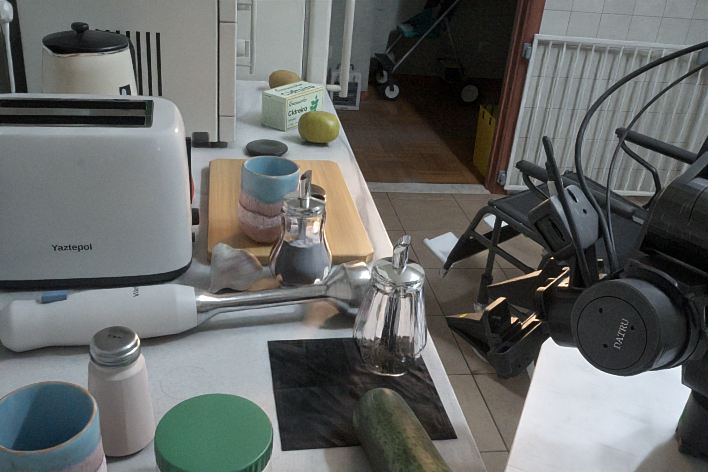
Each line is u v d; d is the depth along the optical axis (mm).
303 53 1728
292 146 1322
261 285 875
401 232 3060
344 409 684
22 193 764
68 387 534
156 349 744
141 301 732
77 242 803
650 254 513
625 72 3334
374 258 961
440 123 4493
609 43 3177
